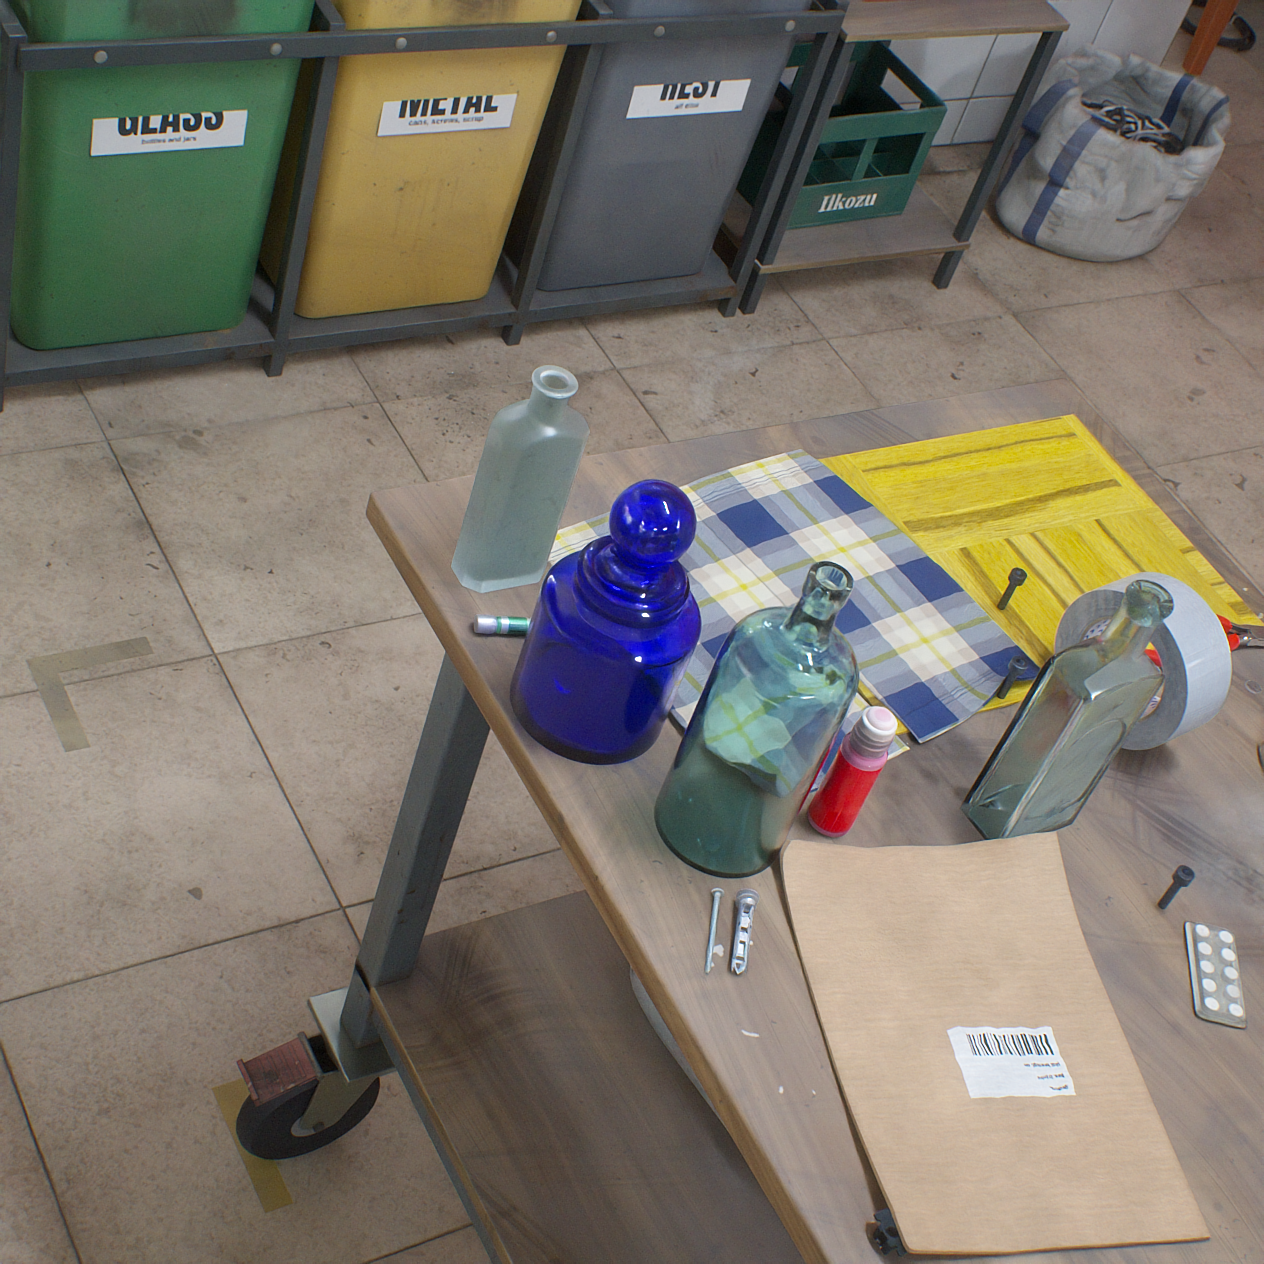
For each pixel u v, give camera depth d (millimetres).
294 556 2684
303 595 2639
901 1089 1257
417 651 2621
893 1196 1192
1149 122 3755
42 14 2363
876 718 1327
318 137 2651
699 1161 1849
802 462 1669
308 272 2861
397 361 3022
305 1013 2205
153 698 2456
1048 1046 1311
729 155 3076
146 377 2855
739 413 3146
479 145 2821
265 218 2750
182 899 2267
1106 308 3636
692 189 3094
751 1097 1232
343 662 2576
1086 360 3501
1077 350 3515
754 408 3165
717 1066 1241
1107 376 3482
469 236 2945
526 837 2453
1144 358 3552
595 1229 1775
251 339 2862
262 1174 2060
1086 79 3744
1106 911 1413
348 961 2265
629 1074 1895
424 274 2959
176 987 2187
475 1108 1828
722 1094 1236
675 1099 1889
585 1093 1868
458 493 1544
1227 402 3521
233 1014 2181
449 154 2807
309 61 2680
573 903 2017
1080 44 3872
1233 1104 1323
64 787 2332
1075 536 1697
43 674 2438
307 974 2240
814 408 3204
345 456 2846
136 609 2549
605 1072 1890
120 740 2399
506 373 3068
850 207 3395
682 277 3240
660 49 2846
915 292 3513
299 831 2373
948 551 1640
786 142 3085
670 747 1416
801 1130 1224
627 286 3184
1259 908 1453
